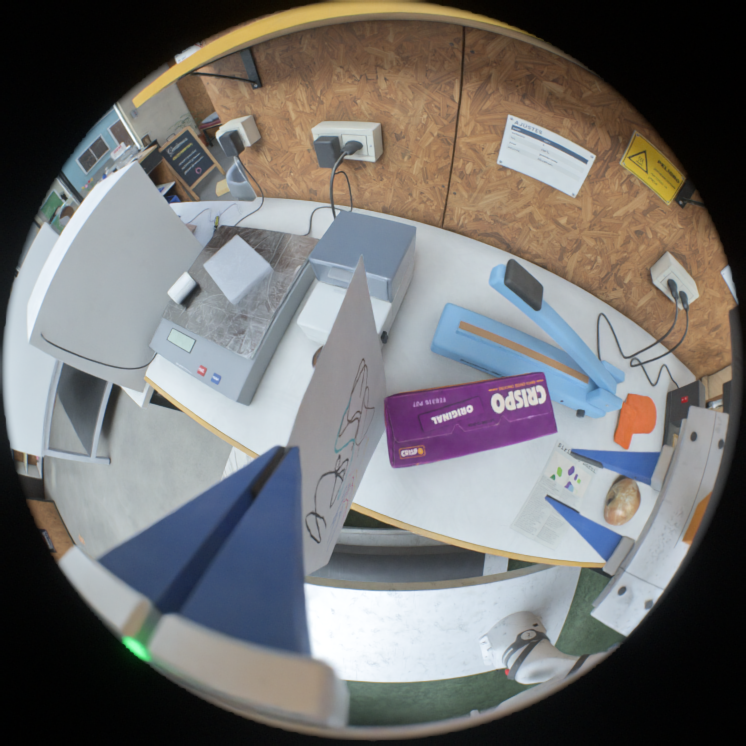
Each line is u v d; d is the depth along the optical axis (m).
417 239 0.540
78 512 1.165
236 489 0.063
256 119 0.365
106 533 1.126
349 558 0.879
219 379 0.429
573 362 0.397
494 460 0.409
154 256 0.453
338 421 0.167
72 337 0.294
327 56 0.205
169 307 0.479
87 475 1.276
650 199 0.191
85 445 1.110
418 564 0.854
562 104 0.162
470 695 0.663
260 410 0.462
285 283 0.462
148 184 0.332
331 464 0.165
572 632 0.742
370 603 0.474
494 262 0.513
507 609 0.431
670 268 0.237
